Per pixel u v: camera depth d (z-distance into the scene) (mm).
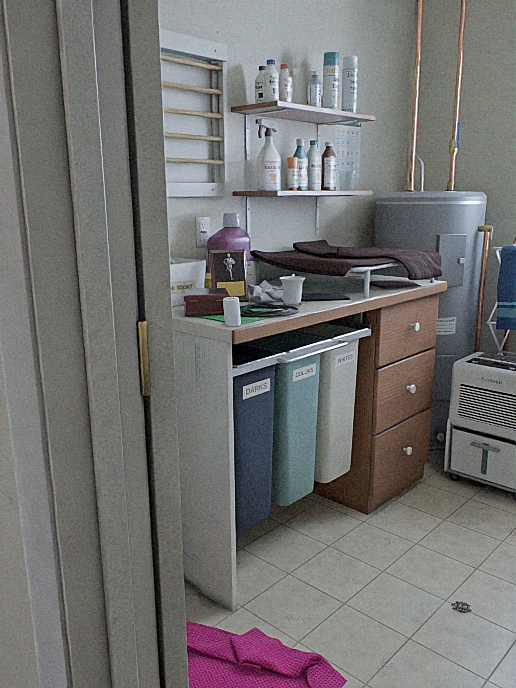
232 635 1766
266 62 2397
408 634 1769
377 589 1971
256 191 2285
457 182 3111
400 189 3284
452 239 2659
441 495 2584
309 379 2037
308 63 2578
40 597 701
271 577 2037
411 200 2688
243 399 1808
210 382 1732
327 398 2152
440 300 2757
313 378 2053
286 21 2441
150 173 673
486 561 2117
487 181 3007
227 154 2257
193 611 1874
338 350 2133
